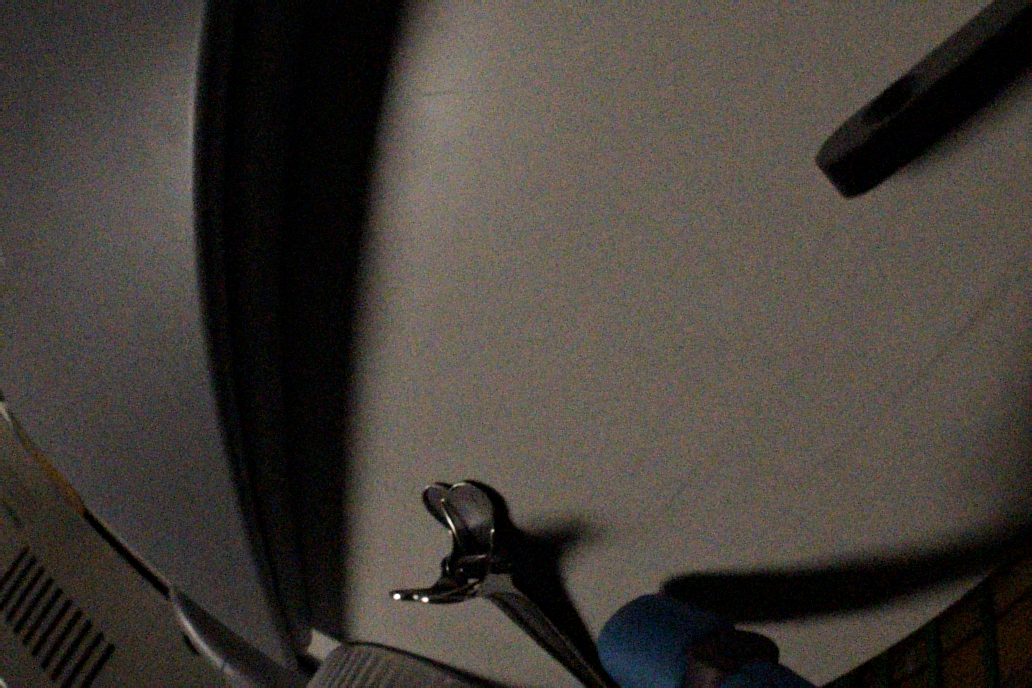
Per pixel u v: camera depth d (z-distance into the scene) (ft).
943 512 0.248
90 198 0.249
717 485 0.297
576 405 0.302
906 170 0.177
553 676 0.504
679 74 0.195
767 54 0.177
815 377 0.242
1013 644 2.056
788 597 0.328
